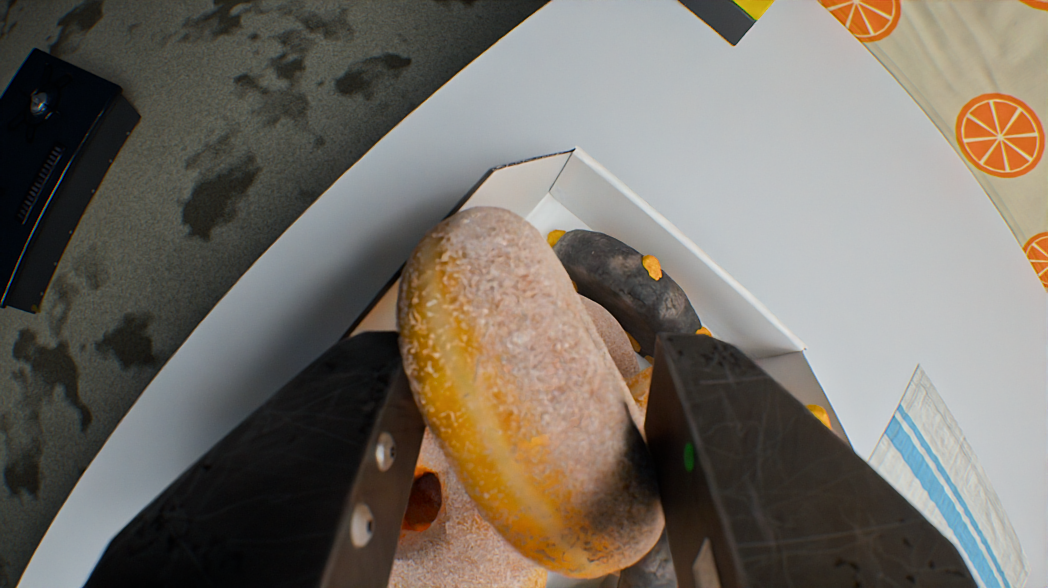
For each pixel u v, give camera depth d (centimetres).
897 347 31.2
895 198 34.4
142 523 5.3
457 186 27.3
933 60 34.0
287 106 118.2
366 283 25.1
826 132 34.1
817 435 7.2
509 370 7.9
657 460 9.5
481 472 8.0
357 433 7.4
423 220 26.5
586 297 25.9
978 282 35.0
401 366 9.1
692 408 7.9
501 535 8.8
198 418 21.8
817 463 6.7
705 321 27.8
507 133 28.6
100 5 112.8
